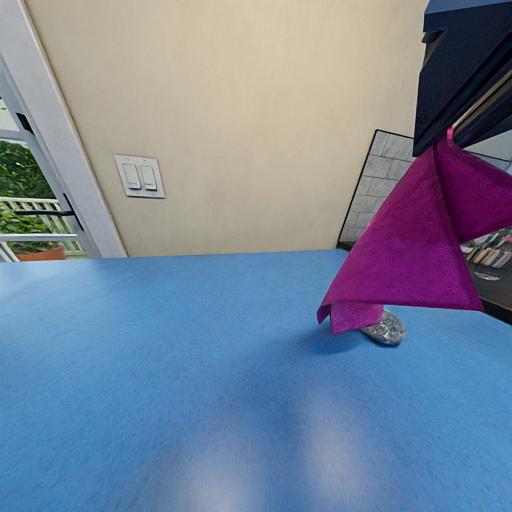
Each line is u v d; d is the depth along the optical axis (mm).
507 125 68
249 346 198
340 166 555
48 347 181
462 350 213
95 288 292
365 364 185
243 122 427
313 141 493
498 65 57
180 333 210
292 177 532
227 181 488
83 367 163
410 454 120
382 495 102
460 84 63
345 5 367
